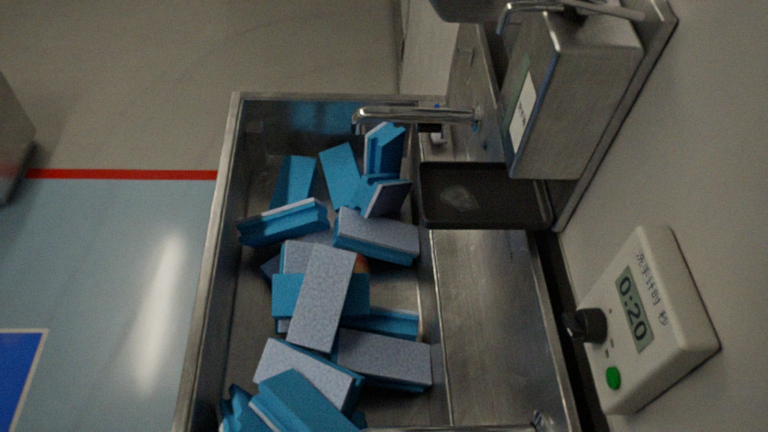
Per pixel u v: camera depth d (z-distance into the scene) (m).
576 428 0.524
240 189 1.104
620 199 0.501
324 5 2.798
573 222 0.603
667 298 0.382
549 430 0.565
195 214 1.993
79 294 1.781
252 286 1.063
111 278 1.822
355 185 1.147
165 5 2.721
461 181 0.661
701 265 0.388
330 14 2.756
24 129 2.036
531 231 0.658
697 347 0.362
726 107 0.363
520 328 0.668
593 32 0.440
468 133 0.950
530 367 0.632
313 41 2.621
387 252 1.080
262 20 2.695
